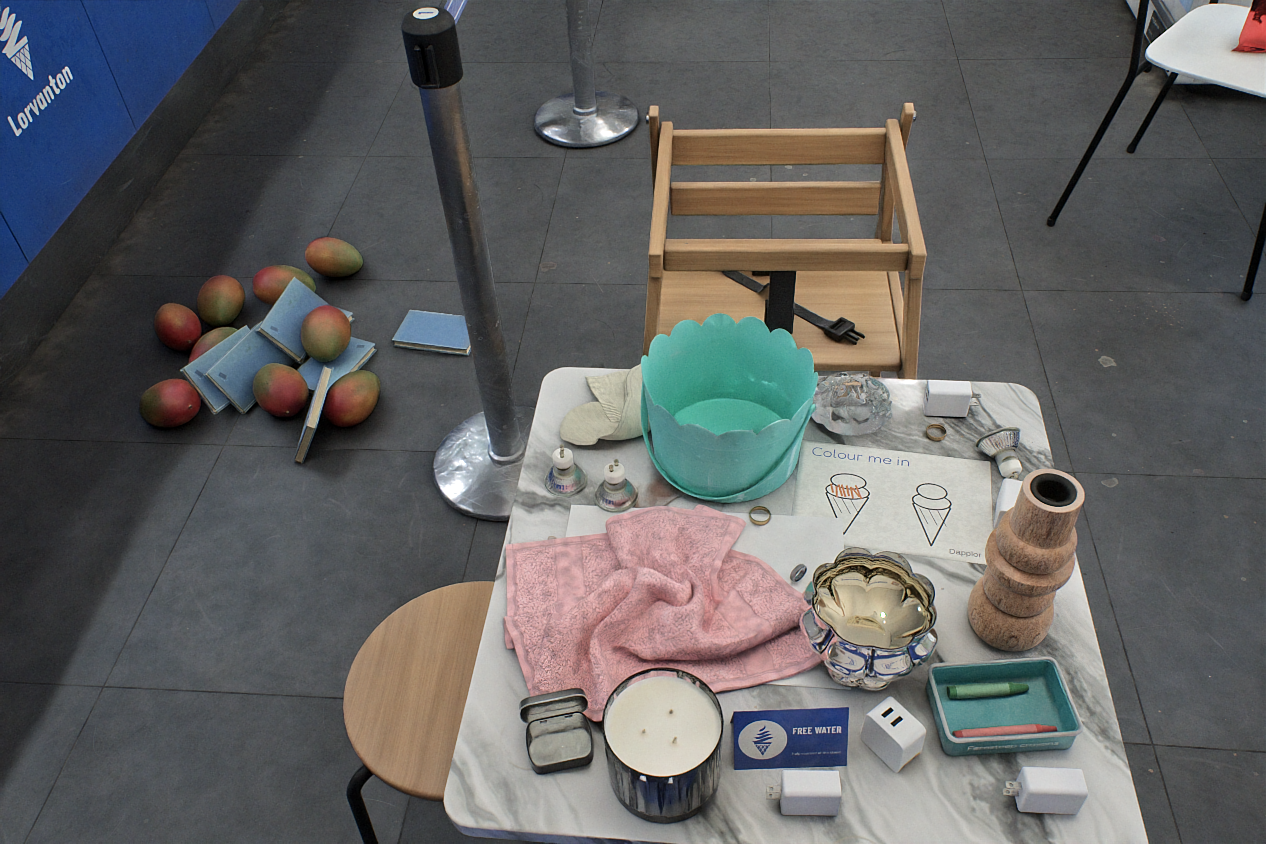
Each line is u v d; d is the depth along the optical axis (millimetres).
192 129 3289
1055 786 880
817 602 970
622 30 3680
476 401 2384
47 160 2601
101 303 2706
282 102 3421
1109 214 2774
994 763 938
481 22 3776
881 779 932
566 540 1132
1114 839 887
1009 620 984
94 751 1812
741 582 1061
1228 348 2390
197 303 2578
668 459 1158
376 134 3251
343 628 1965
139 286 2750
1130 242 2685
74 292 2726
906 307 1552
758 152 1762
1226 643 1858
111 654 1950
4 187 2453
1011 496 1101
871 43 3521
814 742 932
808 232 2784
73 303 2711
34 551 2133
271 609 2003
